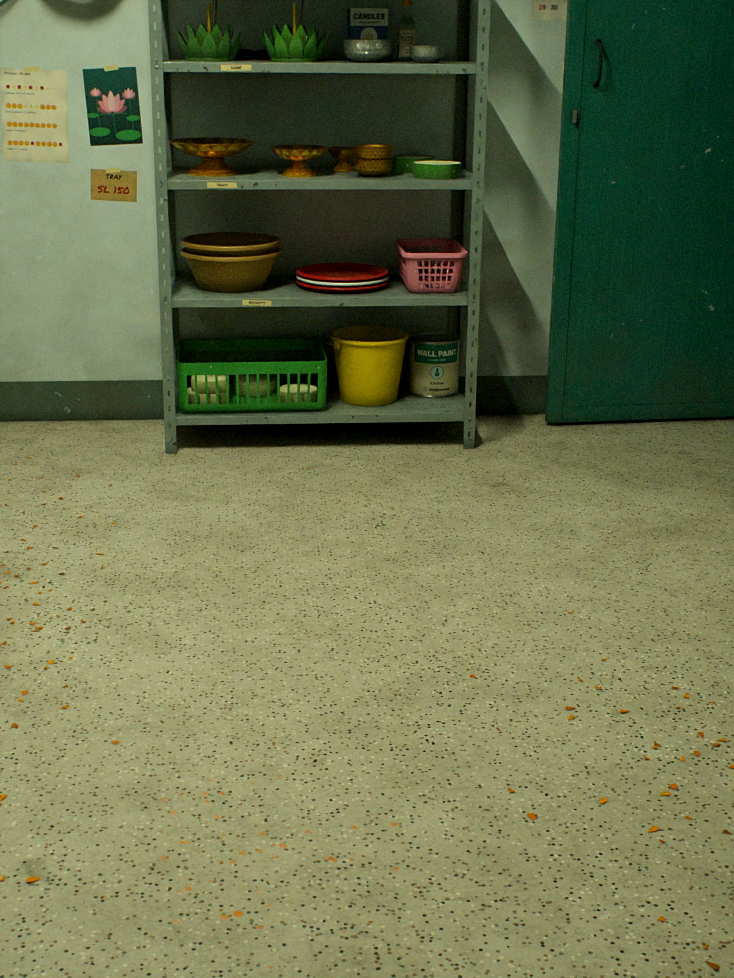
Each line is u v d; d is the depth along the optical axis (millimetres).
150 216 4541
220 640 3073
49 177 4474
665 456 4413
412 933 2093
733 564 3536
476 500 3989
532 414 4870
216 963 2022
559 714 2760
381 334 4630
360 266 4567
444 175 4219
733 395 4801
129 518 3817
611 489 4095
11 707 2765
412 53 4152
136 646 3040
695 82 4427
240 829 2357
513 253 4685
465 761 2581
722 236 4608
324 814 2404
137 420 4749
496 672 2935
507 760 2586
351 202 4583
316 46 4243
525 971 2012
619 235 4551
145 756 2587
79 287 4597
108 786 2485
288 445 4487
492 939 2081
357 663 2970
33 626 3134
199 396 4403
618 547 3643
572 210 4496
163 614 3204
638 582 3416
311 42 4124
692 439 4596
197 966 2015
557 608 3259
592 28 4321
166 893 2182
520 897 2182
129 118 4434
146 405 4744
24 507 3895
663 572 3480
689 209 4560
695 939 2086
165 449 4385
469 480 4163
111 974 1996
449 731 2689
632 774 2542
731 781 2522
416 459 4357
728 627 3166
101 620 3169
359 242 4628
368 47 4110
